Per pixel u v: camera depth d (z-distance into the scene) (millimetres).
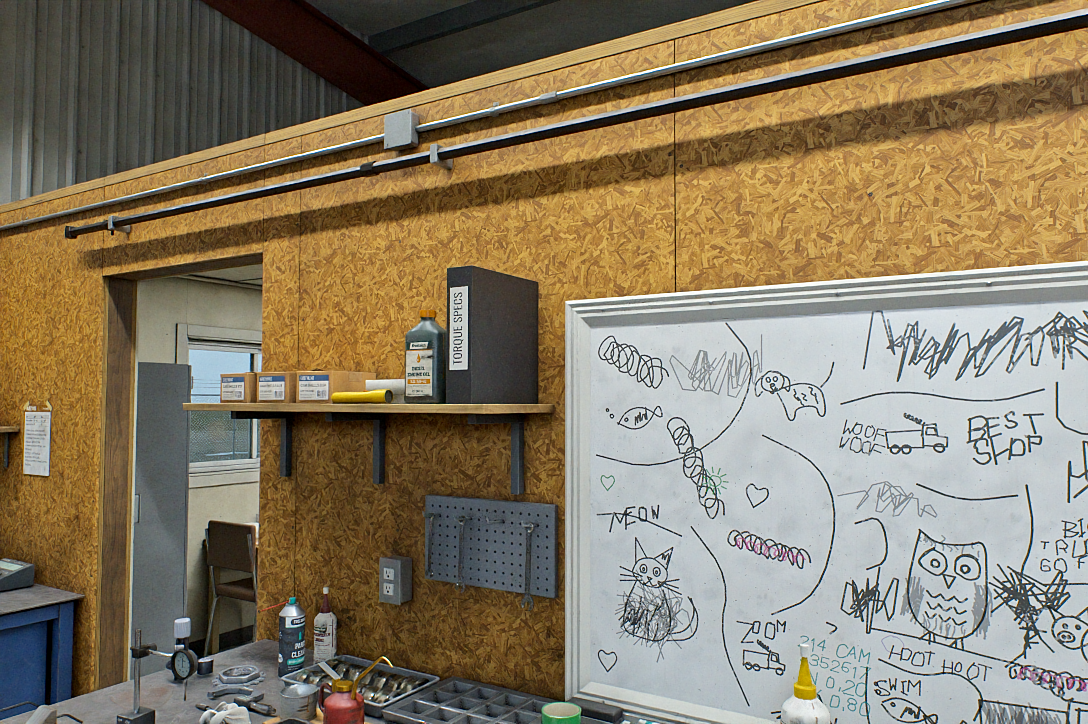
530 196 1941
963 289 1383
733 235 1664
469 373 1675
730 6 5661
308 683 1937
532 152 1943
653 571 1680
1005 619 1338
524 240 1945
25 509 3179
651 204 1767
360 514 2203
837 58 1565
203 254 2625
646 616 1685
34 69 4230
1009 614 1335
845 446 1485
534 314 1893
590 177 1853
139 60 4750
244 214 2520
